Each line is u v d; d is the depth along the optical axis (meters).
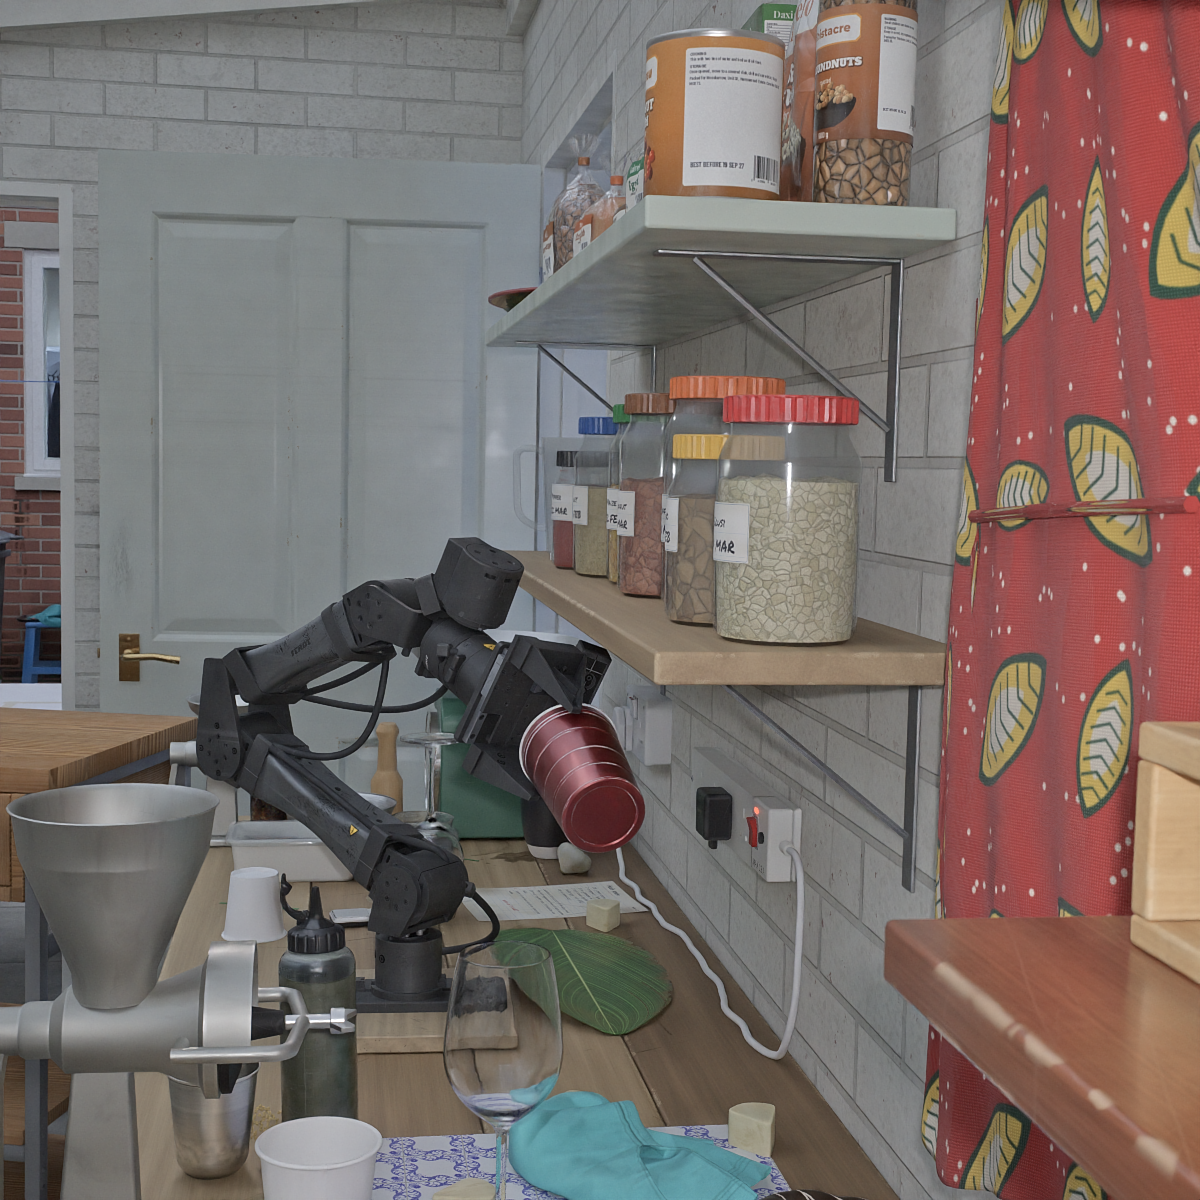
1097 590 0.798
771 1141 1.330
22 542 9.832
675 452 1.275
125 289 3.460
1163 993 0.494
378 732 2.513
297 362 3.496
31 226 9.689
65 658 3.946
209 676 1.720
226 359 3.490
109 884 1.090
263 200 3.463
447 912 1.627
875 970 1.336
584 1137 1.294
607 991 1.734
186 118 3.887
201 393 3.492
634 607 1.416
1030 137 0.842
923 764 1.231
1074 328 0.805
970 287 1.149
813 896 1.510
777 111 1.193
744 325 1.786
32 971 2.346
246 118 3.906
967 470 0.965
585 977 1.778
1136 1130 0.393
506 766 1.490
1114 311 0.775
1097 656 0.798
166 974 1.765
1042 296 0.846
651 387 2.290
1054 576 0.842
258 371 3.496
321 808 1.651
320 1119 1.171
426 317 3.508
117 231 3.450
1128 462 0.777
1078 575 0.811
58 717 2.770
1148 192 0.735
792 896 1.579
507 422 3.532
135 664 3.519
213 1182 1.266
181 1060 1.099
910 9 1.186
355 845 1.627
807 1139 1.369
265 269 3.479
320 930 1.313
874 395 1.351
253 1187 1.258
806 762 1.536
